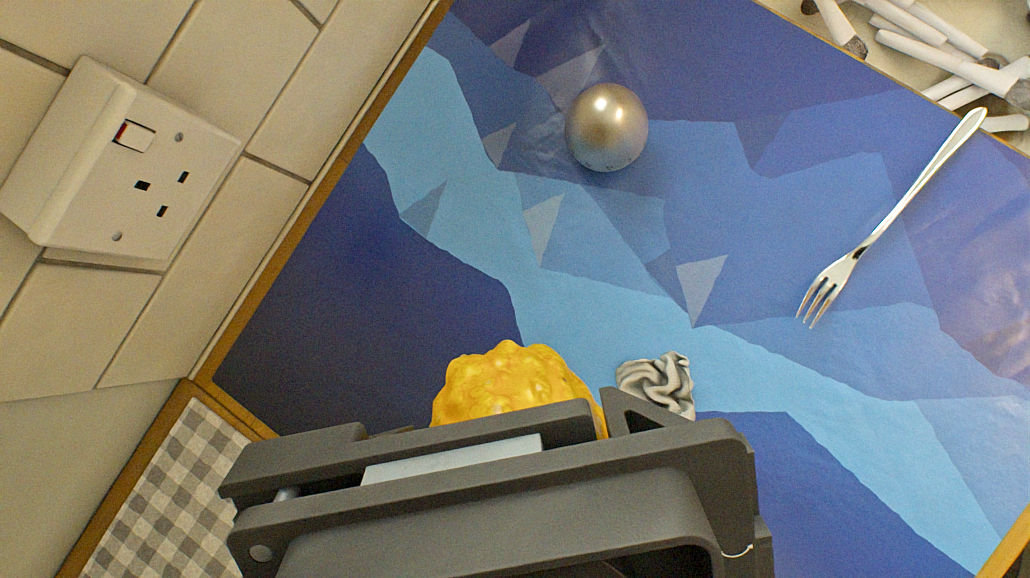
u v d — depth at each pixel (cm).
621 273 47.6
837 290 44.5
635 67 48.0
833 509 44.4
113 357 43.5
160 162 31.4
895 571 43.6
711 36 47.2
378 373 50.5
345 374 50.9
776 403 45.3
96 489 52.8
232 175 42.6
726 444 11.7
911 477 43.6
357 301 51.0
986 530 42.7
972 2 68.3
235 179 43.0
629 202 47.7
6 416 38.9
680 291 46.8
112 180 29.5
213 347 53.0
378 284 50.8
